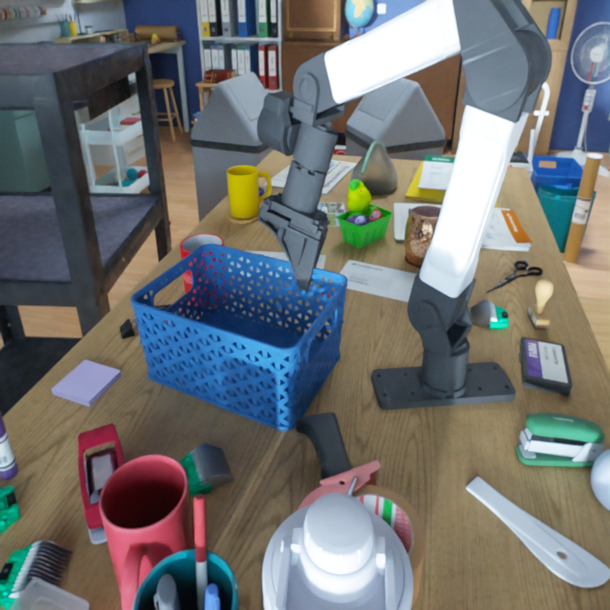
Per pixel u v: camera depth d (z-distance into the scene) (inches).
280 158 67.07
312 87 26.14
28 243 53.13
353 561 10.49
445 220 24.54
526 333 33.54
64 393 28.60
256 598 19.35
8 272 47.82
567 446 23.99
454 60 164.82
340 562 10.47
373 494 20.24
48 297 45.87
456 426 26.66
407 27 22.62
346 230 44.63
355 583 10.60
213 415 27.52
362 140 93.14
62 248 52.05
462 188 23.47
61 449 25.63
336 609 10.62
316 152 28.18
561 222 111.55
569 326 34.16
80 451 23.16
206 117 91.89
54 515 22.46
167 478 20.16
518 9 21.12
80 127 147.24
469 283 26.48
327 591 10.65
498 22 19.51
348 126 98.28
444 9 21.07
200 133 93.67
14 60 46.60
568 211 110.31
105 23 190.88
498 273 40.38
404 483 23.68
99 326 34.76
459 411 27.58
